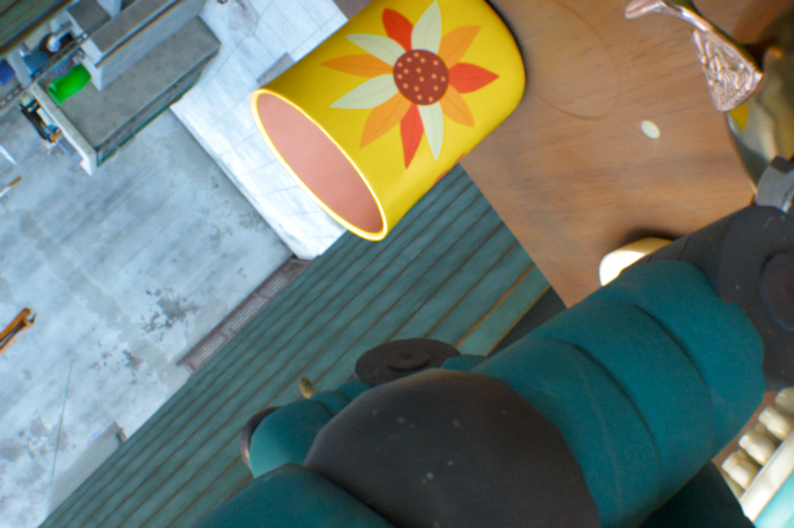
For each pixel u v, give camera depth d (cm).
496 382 5.0
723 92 14.9
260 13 285.3
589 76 30.3
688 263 6.0
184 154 547.3
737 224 6.0
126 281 532.3
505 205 45.2
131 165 531.6
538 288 100.8
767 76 13.7
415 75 29.8
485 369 5.4
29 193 501.9
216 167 557.4
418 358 9.5
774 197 13.5
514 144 39.1
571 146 35.2
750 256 5.9
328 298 152.0
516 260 105.0
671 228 33.7
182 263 548.9
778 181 13.2
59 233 511.6
